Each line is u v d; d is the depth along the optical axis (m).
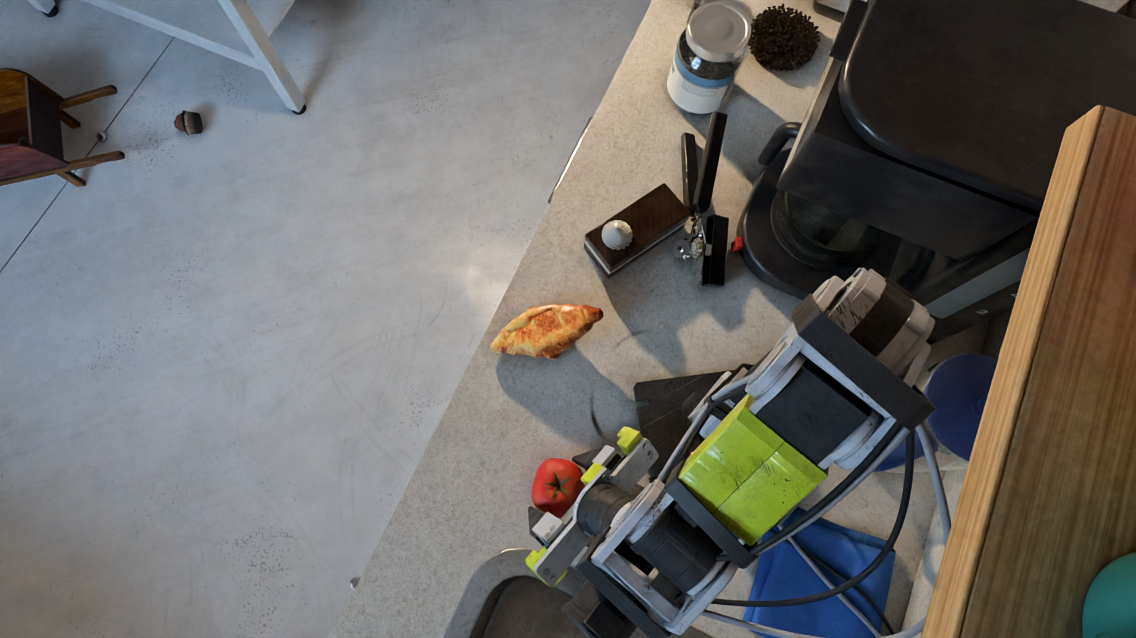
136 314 1.756
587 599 0.545
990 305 0.659
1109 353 0.339
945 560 0.330
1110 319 0.344
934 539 0.736
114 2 1.745
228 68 1.963
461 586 0.736
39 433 1.671
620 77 0.917
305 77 1.957
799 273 0.801
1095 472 0.323
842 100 0.540
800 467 0.437
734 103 0.906
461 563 0.743
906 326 0.443
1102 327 0.342
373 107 1.931
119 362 1.721
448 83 1.954
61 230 1.820
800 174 0.600
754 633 0.725
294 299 1.770
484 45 1.991
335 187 1.860
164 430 1.674
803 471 0.437
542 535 0.637
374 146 1.896
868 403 0.413
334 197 1.852
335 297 1.772
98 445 1.663
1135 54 0.542
